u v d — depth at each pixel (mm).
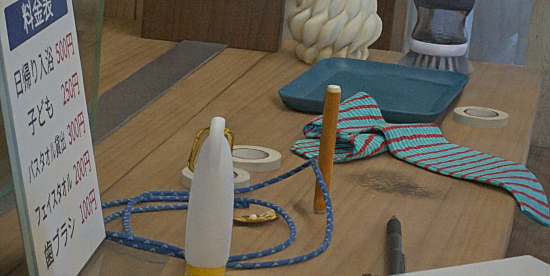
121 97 1304
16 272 886
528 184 1151
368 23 1487
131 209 1007
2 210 984
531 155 4522
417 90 1409
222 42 1554
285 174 1071
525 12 4280
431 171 1161
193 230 866
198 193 859
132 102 1289
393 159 1187
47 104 829
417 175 1148
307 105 1304
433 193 1105
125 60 1464
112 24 1633
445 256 970
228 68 1461
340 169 1149
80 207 881
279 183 1102
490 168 1163
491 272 516
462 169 1159
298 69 1479
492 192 1118
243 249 956
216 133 850
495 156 1217
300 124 1272
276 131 1244
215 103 1322
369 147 1174
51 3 848
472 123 1307
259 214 1028
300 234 993
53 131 837
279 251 958
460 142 1252
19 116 778
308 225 1013
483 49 3808
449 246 990
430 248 984
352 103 1263
